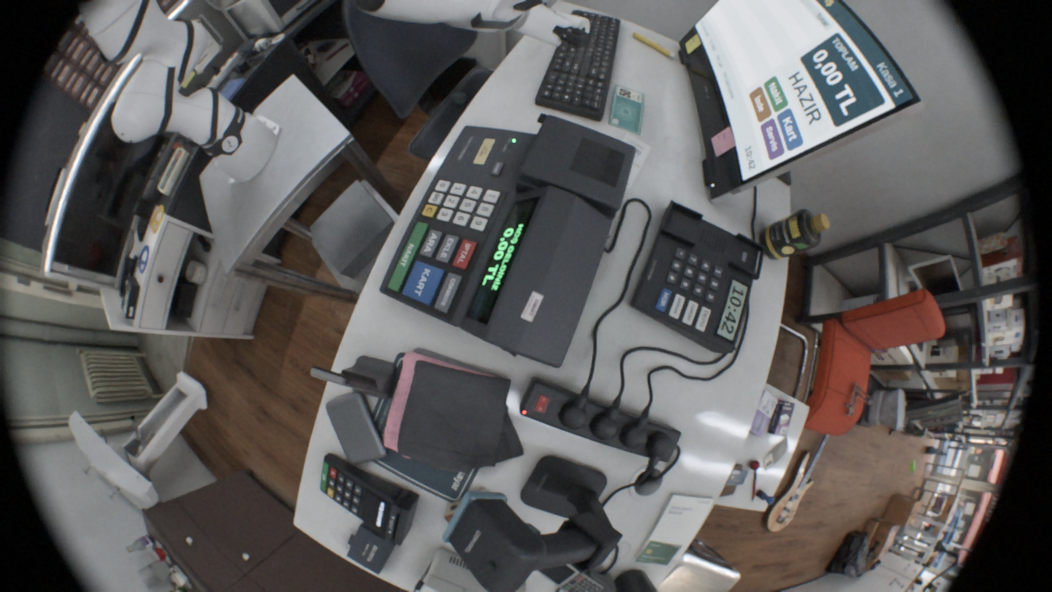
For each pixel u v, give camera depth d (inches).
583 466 15.23
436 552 13.95
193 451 37.53
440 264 15.42
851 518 34.79
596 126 19.01
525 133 16.42
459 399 15.02
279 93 19.90
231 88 22.19
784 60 9.44
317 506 14.79
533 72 19.88
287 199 18.25
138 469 14.93
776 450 25.57
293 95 19.70
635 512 15.03
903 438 37.53
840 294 42.83
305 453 41.94
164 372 42.85
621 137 18.90
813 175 29.15
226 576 14.18
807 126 9.18
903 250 22.06
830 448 40.65
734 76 14.24
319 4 24.95
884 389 36.75
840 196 27.76
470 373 15.17
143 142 14.07
